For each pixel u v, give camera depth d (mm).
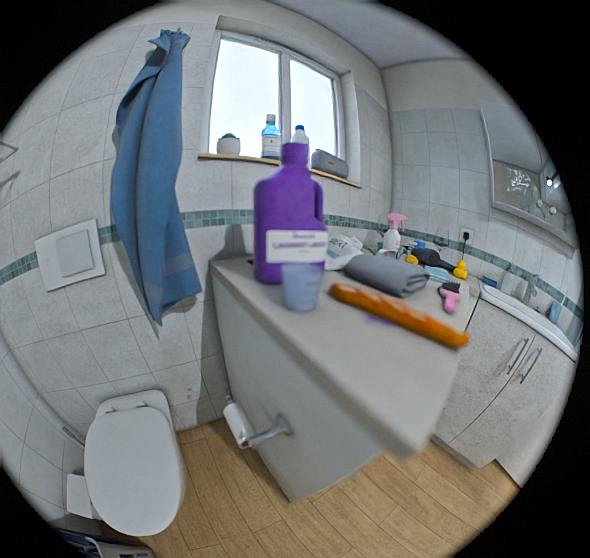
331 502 445
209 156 411
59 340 343
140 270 398
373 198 851
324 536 288
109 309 436
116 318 457
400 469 505
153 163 258
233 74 363
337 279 396
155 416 458
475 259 562
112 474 223
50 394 327
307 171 285
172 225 388
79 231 299
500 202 278
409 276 300
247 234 592
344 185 713
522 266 281
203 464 626
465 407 419
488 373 341
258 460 676
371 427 113
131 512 146
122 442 332
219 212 515
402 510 290
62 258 285
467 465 299
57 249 266
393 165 838
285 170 275
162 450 356
